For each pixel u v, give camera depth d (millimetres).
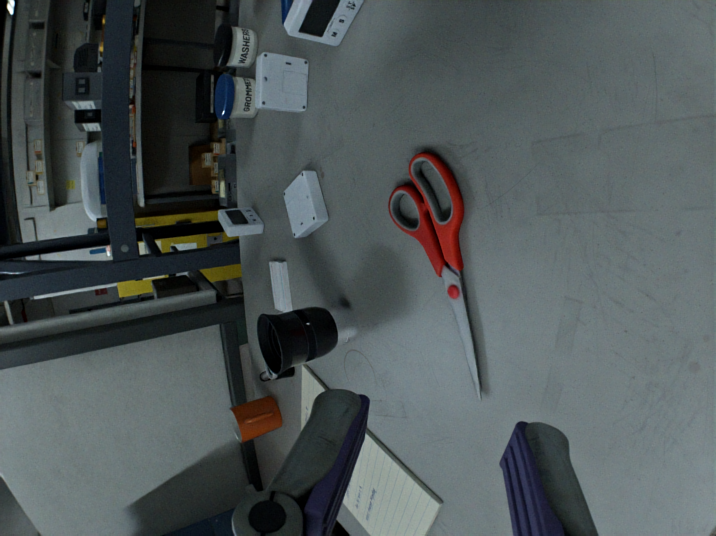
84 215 2428
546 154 201
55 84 2020
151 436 714
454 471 305
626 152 161
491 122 228
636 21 137
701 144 128
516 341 239
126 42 561
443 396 306
